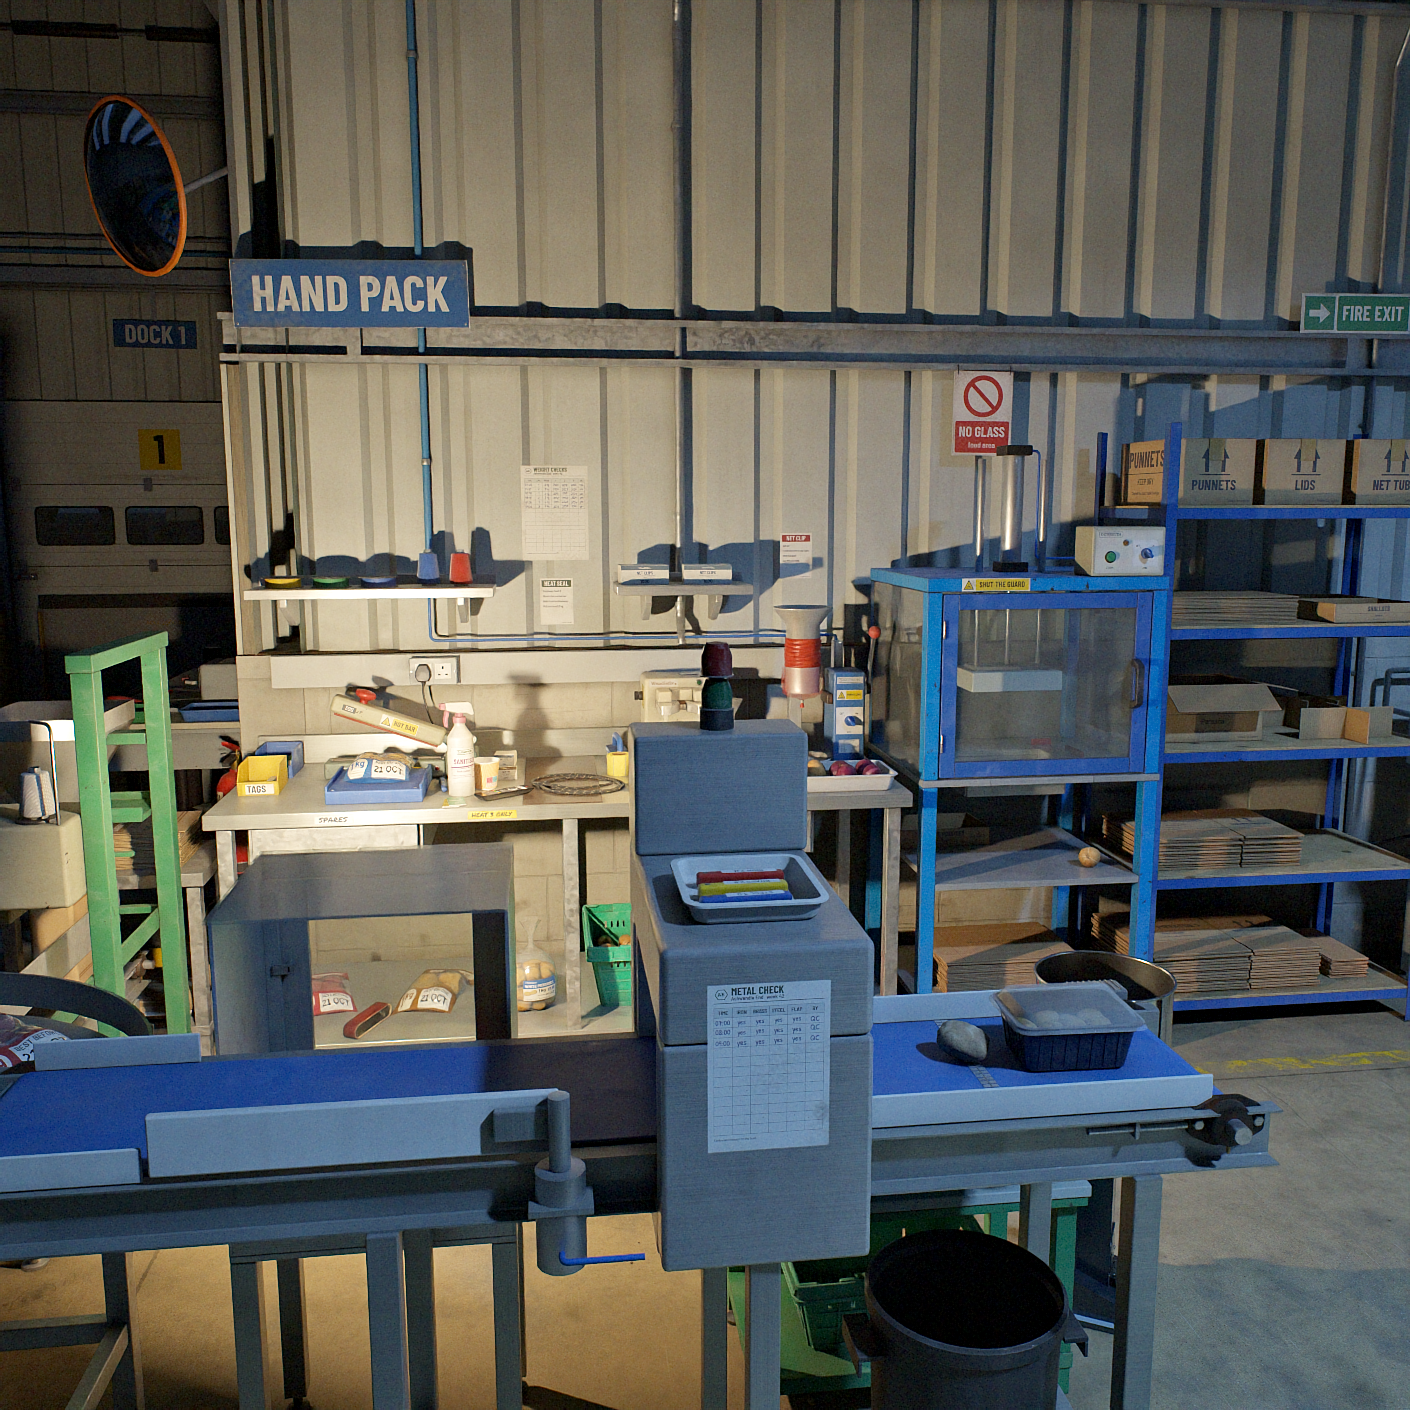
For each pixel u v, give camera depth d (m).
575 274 3.869
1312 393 4.241
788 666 3.758
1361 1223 2.875
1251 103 4.065
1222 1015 4.053
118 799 3.333
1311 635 3.761
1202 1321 2.530
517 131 3.794
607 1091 1.708
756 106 3.870
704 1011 1.450
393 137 3.741
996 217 4.040
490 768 3.501
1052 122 3.990
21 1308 2.579
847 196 3.968
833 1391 2.332
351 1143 1.500
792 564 4.032
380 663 3.878
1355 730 3.905
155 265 3.525
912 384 4.085
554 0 3.743
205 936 3.613
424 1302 1.905
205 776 5.940
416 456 3.888
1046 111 3.982
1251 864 3.926
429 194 3.779
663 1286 2.647
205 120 9.112
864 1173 1.508
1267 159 4.099
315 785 3.579
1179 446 3.614
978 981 3.807
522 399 3.910
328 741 3.885
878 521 4.111
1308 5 3.986
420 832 3.334
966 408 4.031
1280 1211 2.924
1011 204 4.012
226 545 9.443
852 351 4.011
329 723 3.917
